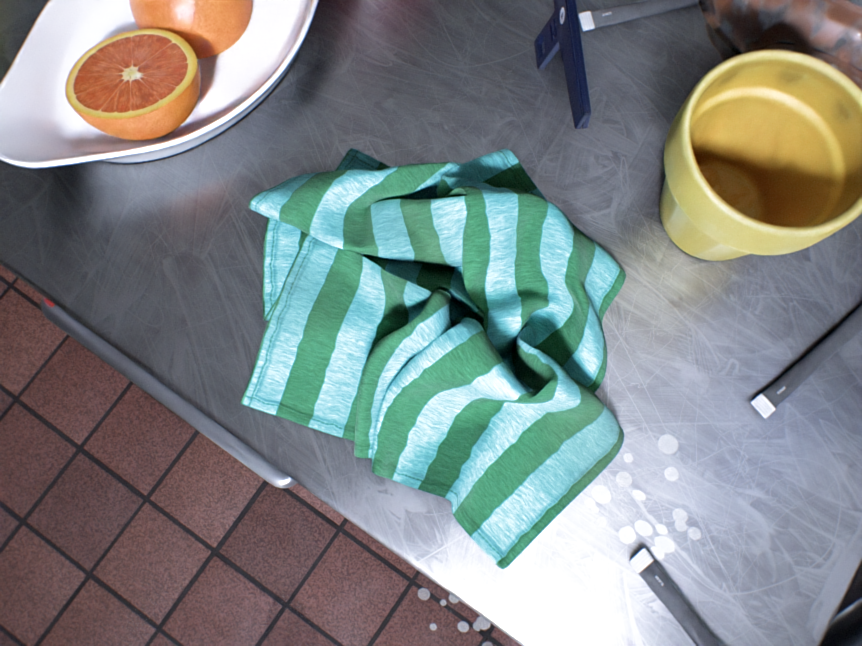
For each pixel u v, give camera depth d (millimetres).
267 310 429
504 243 410
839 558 401
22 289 1363
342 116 460
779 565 400
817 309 433
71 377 1326
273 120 459
